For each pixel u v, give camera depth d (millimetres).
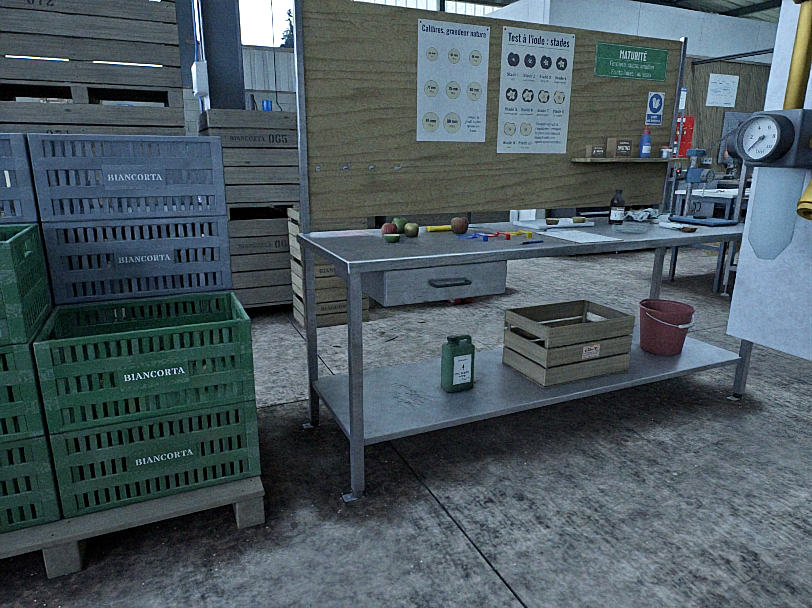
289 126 3922
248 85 11064
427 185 2526
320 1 2147
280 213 5013
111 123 3470
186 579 1631
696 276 5747
